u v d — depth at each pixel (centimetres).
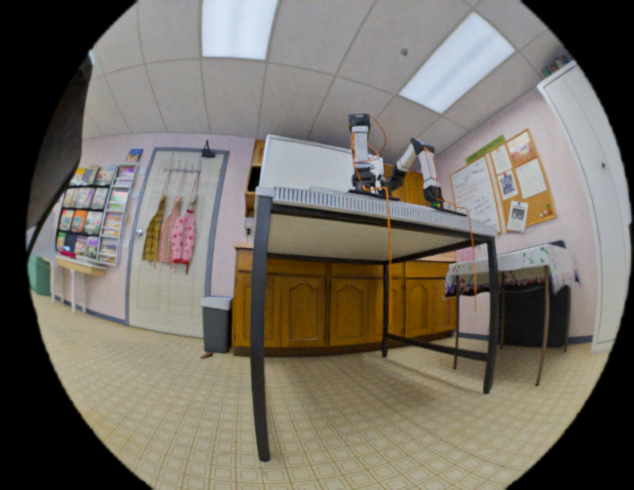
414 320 209.6
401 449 53.4
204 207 225.3
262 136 258.3
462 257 225.9
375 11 103.5
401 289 210.7
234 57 141.7
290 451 54.3
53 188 17.0
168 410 60.9
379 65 155.6
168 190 214.4
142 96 154.1
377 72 163.6
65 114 9.3
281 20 112.3
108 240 177.0
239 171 246.4
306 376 133.1
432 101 189.3
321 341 177.6
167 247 204.0
